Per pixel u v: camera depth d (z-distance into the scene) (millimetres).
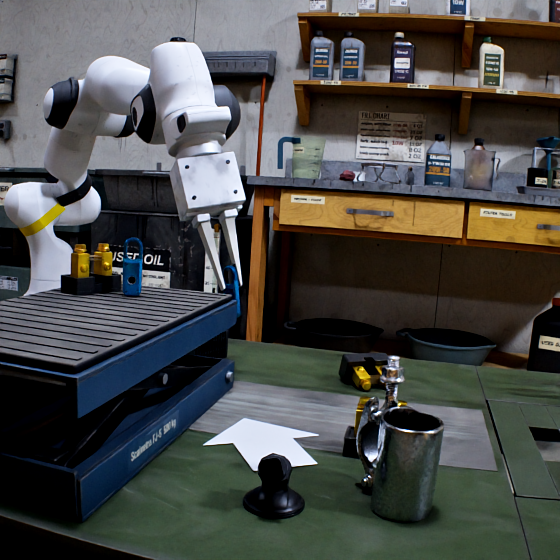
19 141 3030
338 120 2613
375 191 2020
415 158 2547
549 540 448
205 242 837
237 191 837
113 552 417
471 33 2275
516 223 1930
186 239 2226
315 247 2706
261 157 2718
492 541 450
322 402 787
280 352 1041
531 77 2384
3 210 2431
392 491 482
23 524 436
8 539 443
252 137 2717
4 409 661
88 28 2858
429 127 2520
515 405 804
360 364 876
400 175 2570
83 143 1335
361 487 547
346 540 452
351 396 818
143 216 2259
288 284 2695
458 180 2511
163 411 609
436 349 2170
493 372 974
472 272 2548
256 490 506
